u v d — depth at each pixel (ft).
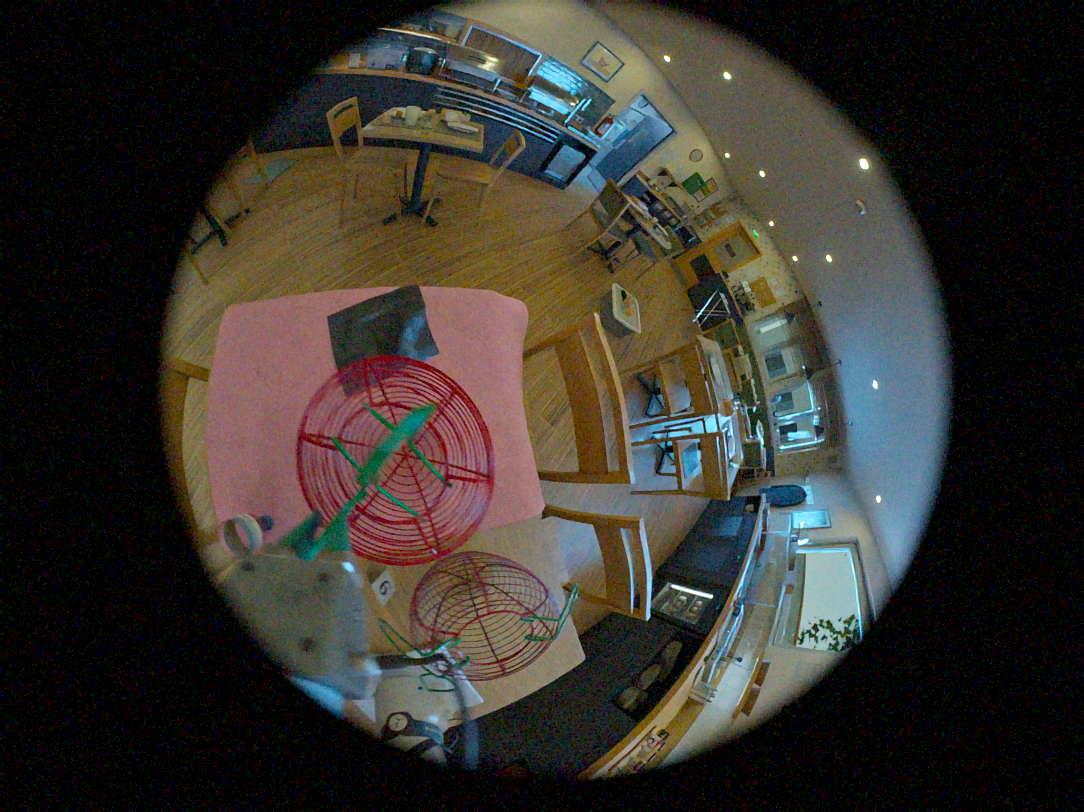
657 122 5.746
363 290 1.054
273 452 0.518
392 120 1.261
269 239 1.385
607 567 1.847
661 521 5.749
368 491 0.848
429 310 1.319
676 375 5.104
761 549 4.786
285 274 1.789
